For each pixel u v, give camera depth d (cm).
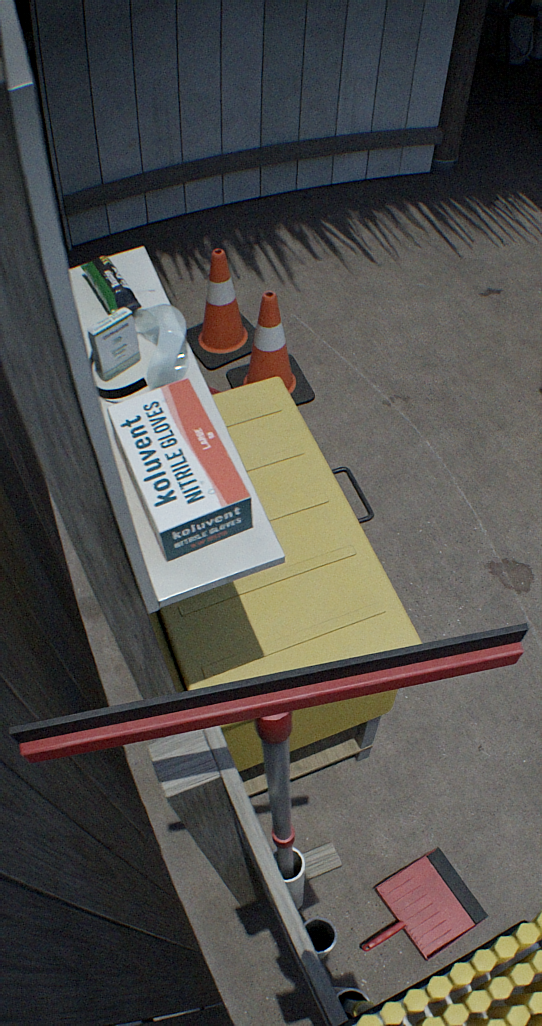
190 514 91.5
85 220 291.5
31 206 40.2
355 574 154.2
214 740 89.2
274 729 61.6
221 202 317.7
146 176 279.8
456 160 342.7
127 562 89.0
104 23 198.0
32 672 109.6
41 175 38.3
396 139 312.2
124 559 88.2
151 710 55.0
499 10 367.7
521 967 47.1
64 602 190.3
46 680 120.2
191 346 276.5
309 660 146.1
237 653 145.4
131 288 117.8
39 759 55.7
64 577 212.5
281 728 61.9
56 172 256.8
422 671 59.5
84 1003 65.4
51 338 54.9
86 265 116.9
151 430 96.3
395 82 282.6
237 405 169.6
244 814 86.0
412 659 58.7
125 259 121.2
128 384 108.3
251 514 96.6
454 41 267.5
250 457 163.8
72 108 231.8
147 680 119.0
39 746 54.4
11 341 53.0
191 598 149.1
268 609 149.5
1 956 49.6
